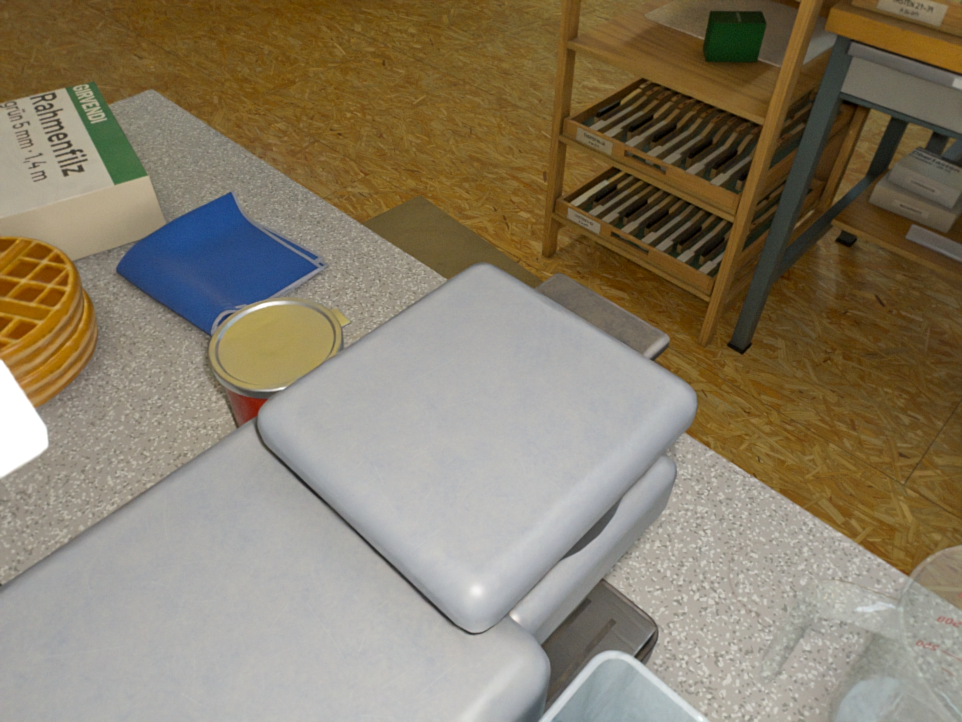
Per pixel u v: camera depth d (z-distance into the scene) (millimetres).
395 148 2625
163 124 974
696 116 1944
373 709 256
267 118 2763
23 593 284
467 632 275
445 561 262
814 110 1478
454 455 292
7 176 765
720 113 1962
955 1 1259
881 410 1820
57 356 638
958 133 1328
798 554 554
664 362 1926
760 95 1571
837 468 1702
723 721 474
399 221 2330
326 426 302
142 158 919
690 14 1843
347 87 2928
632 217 2036
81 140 813
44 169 774
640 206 2039
